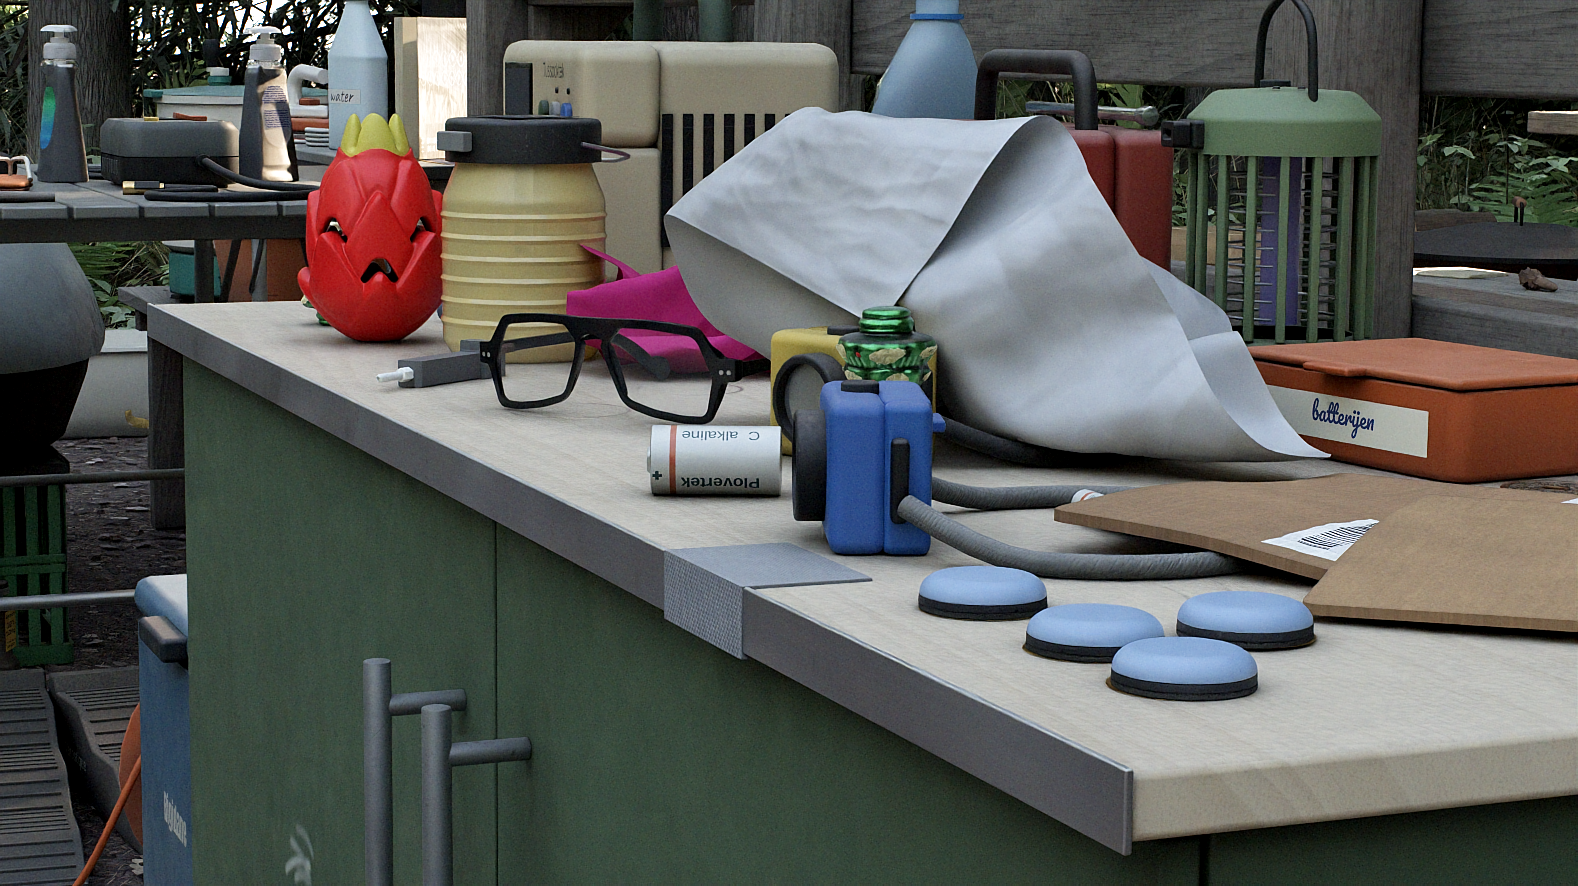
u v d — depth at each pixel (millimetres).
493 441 1239
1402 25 1581
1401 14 1580
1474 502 1040
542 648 1170
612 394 1405
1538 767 734
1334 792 712
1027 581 875
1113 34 1910
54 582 4098
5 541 4066
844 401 967
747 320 1277
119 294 5248
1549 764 735
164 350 5196
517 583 1198
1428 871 740
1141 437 1139
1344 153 1312
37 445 4048
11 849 3062
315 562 1531
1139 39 1878
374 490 1409
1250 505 996
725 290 1281
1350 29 1569
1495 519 1001
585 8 3241
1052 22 1987
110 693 3487
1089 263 1158
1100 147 1419
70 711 3427
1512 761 730
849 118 1222
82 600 2989
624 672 1078
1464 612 850
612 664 1090
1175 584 926
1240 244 7084
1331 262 1363
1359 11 1570
